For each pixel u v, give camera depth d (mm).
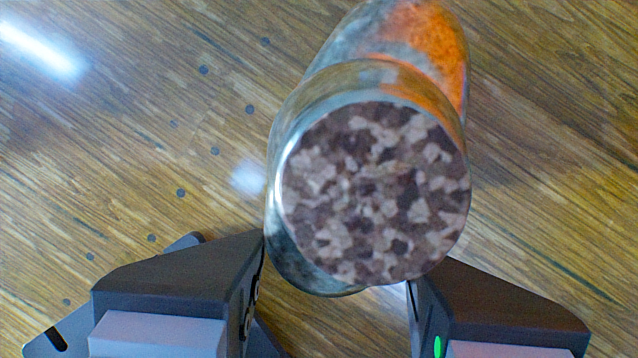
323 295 125
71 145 265
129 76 257
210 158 259
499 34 239
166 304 90
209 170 260
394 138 54
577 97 240
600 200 246
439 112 60
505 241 253
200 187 262
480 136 246
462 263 127
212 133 257
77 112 262
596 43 236
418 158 54
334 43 107
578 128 242
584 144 243
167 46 253
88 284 275
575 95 240
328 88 84
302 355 271
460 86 106
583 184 246
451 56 107
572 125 242
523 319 90
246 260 114
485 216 252
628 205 245
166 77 255
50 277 277
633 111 239
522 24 237
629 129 240
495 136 246
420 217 55
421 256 56
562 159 245
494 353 87
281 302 267
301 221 57
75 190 268
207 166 260
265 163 257
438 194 55
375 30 107
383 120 54
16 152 268
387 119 54
